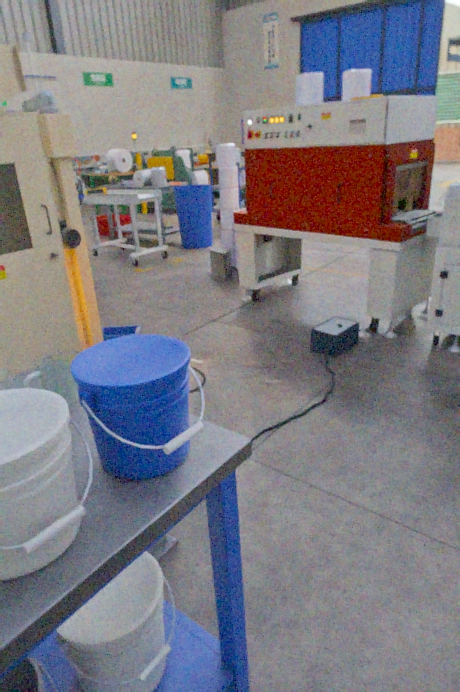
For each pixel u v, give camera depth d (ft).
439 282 9.990
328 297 14.083
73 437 3.269
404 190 10.828
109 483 2.810
